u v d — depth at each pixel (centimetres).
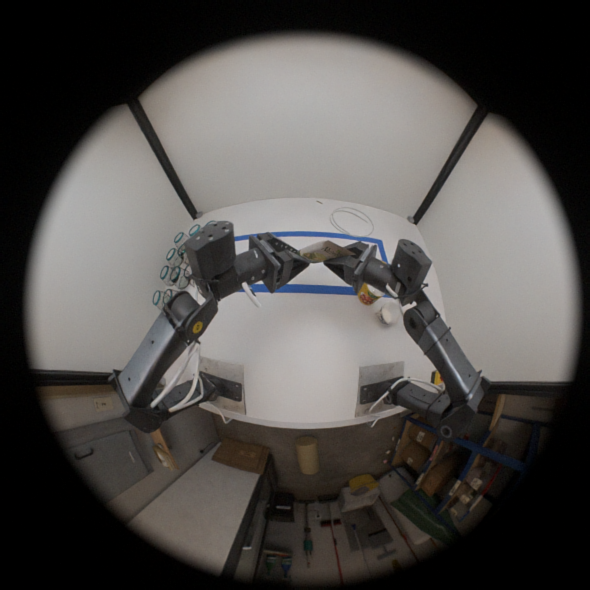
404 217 71.4
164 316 15.2
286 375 49.2
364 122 14.9
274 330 53.0
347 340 52.2
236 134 21.6
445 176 20.6
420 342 21.1
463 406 7.1
